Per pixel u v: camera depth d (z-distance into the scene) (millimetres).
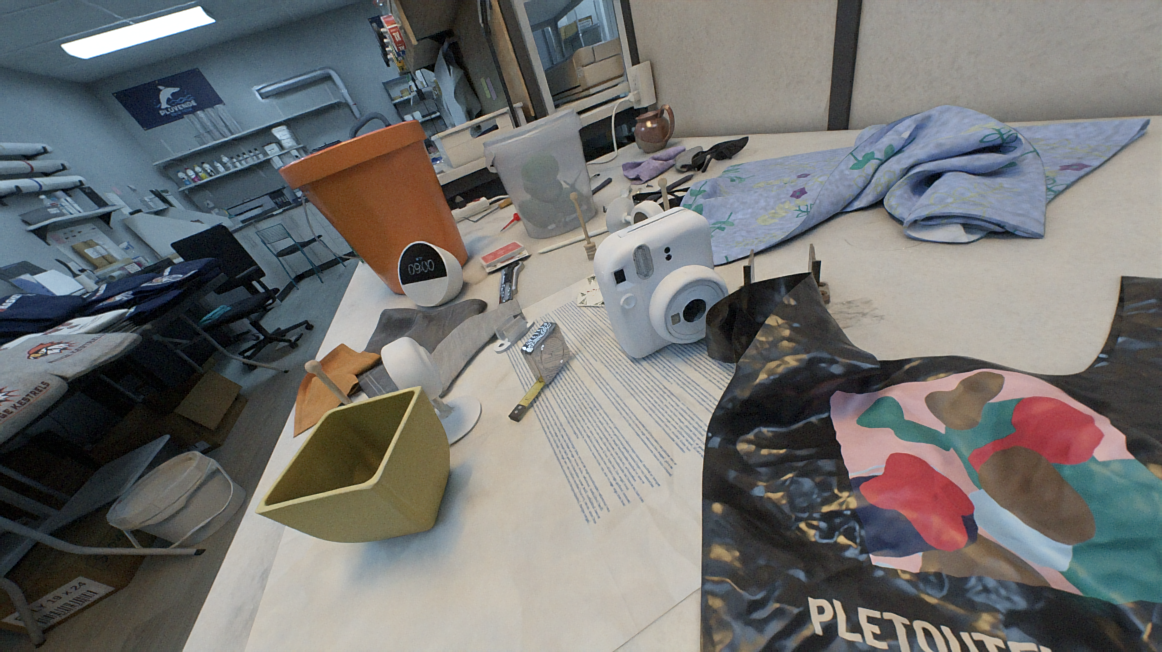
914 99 618
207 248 2776
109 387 2280
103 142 3847
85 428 2451
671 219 301
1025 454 174
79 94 3871
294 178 582
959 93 566
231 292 3755
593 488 260
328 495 211
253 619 261
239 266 2873
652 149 1096
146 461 1679
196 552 1389
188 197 4710
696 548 209
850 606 164
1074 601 141
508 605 216
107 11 3017
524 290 578
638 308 316
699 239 300
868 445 213
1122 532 143
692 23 936
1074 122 431
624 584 206
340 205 612
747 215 523
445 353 466
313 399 487
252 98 4585
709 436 251
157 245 3695
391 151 603
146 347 2459
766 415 245
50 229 2892
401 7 1052
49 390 1058
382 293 806
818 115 769
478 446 330
